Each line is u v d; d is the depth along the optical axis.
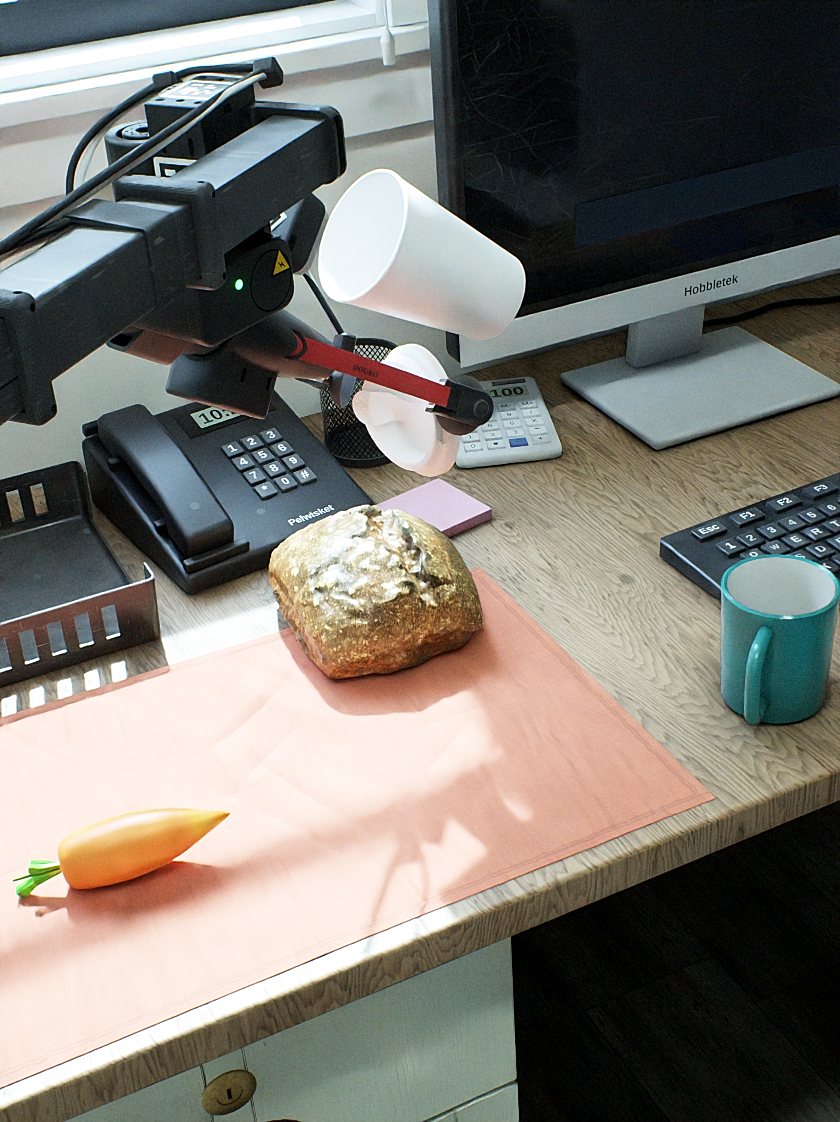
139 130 0.795
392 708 1.139
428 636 1.158
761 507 1.314
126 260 0.624
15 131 1.303
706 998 1.838
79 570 1.323
